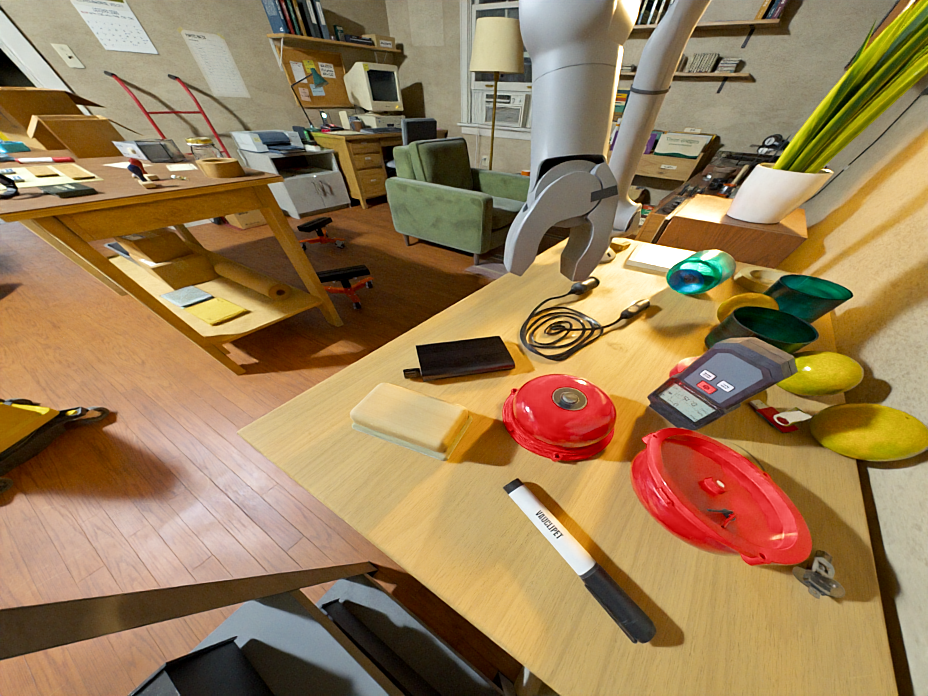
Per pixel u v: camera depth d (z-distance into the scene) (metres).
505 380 0.359
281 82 2.579
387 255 2.318
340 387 0.342
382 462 0.275
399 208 2.126
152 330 1.533
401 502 0.249
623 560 0.223
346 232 2.658
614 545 0.230
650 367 0.385
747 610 0.203
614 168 0.479
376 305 1.778
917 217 0.496
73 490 0.929
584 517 0.245
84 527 0.854
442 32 2.758
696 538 0.195
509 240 0.309
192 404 1.190
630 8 0.207
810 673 0.181
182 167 1.022
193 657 0.302
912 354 0.339
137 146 1.052
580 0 0.187
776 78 1.999
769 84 2.031
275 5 2.187
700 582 0.214
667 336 0.437
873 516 0.267
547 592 0.207
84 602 0.205
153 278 1.519
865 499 0.282
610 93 0.224
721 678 0.179
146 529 0.855
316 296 1.433
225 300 1.349
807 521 0.248
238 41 2.265
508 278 0.559
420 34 2.859
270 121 2.668
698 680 0.178
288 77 2.583
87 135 1.058
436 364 0.352
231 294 1.428
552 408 0.270
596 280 0.517
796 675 0.181
